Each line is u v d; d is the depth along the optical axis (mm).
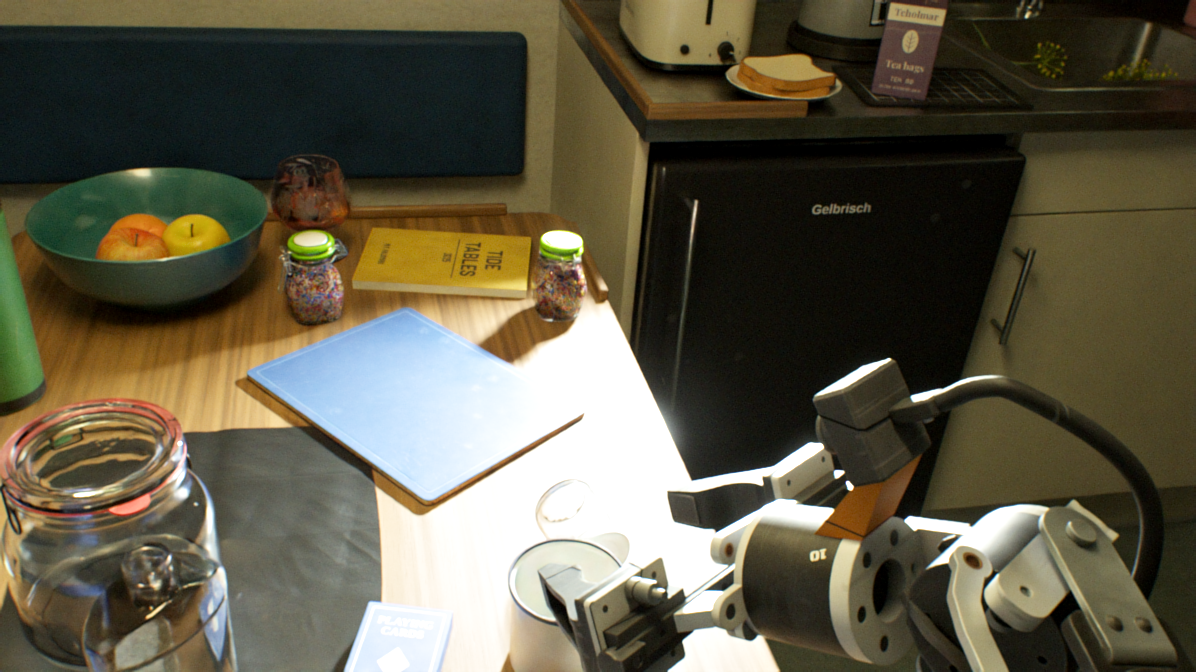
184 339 1168
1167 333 1818
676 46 1514
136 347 1148
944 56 1701
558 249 1202
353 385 1100
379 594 860
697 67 1533
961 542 379
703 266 1503
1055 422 354
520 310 1270
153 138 1794
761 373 1628
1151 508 358
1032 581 338
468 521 943
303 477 978
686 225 1462
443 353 1165
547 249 1207
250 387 1098
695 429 1660
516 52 1844
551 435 1059
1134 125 1532
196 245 1190
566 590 451
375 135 1869
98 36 1696
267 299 1253
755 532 431
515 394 1106
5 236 973
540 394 1109
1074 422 352
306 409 1058
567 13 1806
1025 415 1851
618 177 1529
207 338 1173
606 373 1163
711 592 434
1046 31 1961
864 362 1660
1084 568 338
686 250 1438
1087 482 1976
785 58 1516
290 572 876
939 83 1567
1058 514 354
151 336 1169
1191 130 1607
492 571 892
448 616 820
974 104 1492
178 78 1752
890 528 411
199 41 1729
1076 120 1507
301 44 1763
